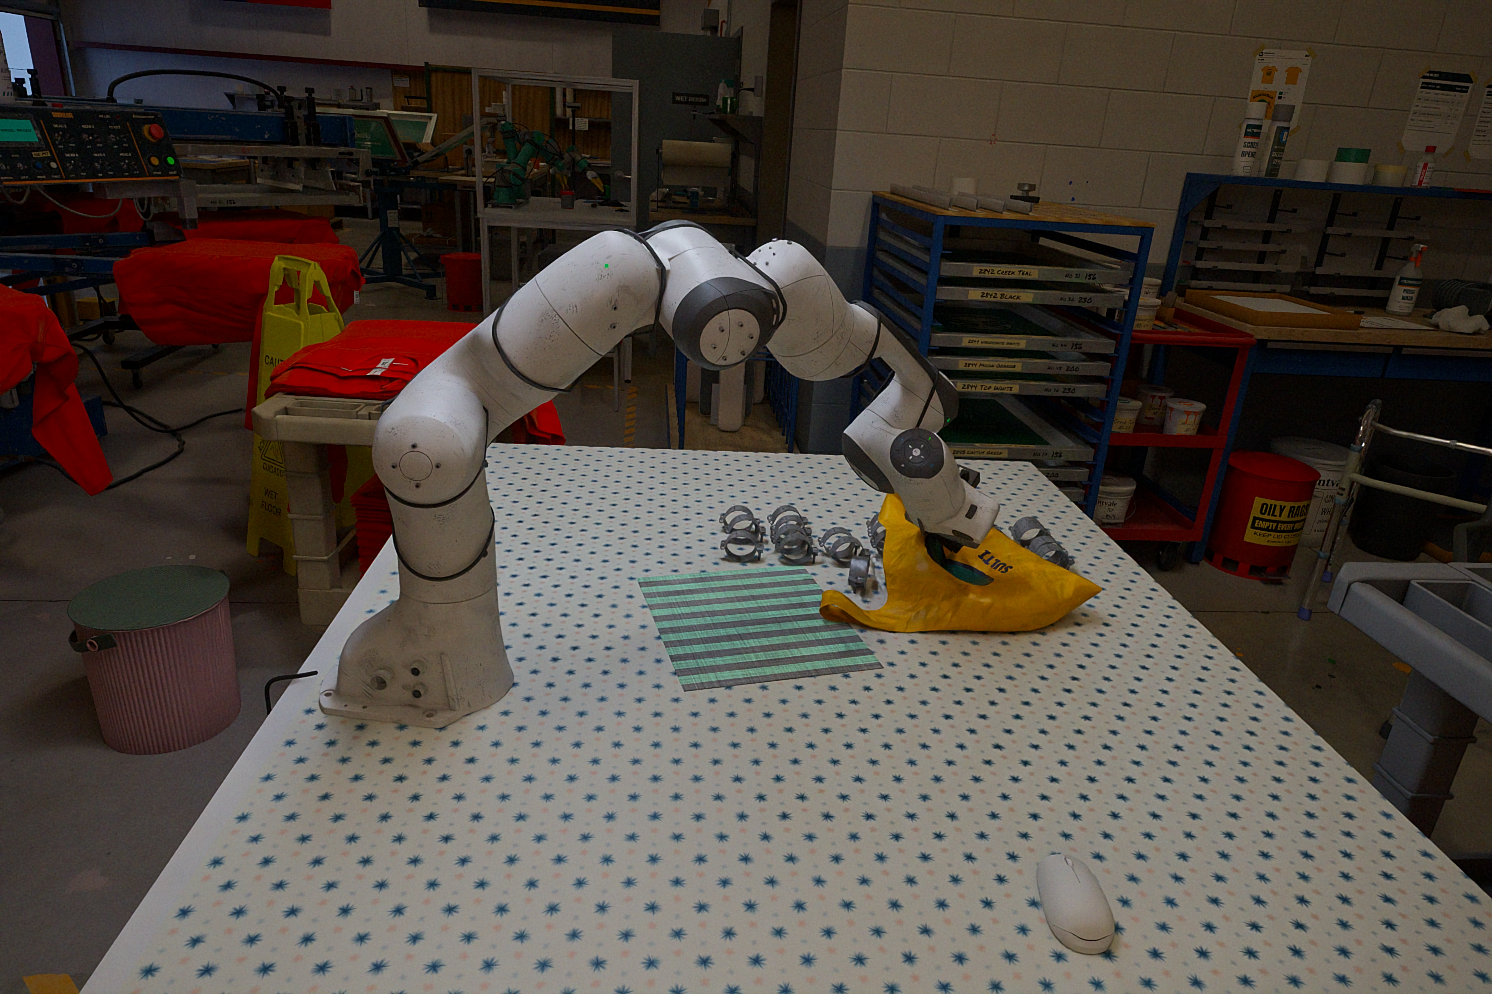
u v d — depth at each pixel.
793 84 4.316
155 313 3.164
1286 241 3.663
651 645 1.275
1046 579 1.397
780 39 5.249
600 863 0.896
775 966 0.798
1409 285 3.526
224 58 11.858
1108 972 0.814
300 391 2.166
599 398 5.048
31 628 2.578
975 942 0.836
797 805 0.991
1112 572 1.591
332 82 12.074
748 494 1.823
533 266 9.265
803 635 1.322
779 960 0.804
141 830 1.903
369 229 11.160
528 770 1.016
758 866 0.905
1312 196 3.608
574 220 5.013
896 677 1.238
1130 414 3.126
